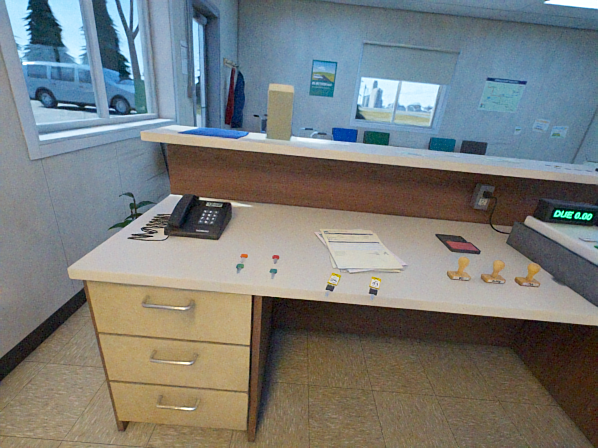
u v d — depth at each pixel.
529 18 4.378
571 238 0.927
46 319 1.434
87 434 1.074
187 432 1.111
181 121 2.833
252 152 1.279
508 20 4.557
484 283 0.885
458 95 5.008
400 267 0.905
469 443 1.170
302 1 4.535
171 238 0.966
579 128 5.174
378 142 5.196
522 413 1.311
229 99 4.312
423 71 4.837
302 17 4.617
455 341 1.677
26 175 1.258
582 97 4.977
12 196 1.205
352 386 1.358
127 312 0.843
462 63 4.818
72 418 1.120
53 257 1.444
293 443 1.110
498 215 1.368
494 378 1.474
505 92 4.971
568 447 1.191
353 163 1.288
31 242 1.313
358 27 4.653
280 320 1.645
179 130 1.208
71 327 1.526
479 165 1.110
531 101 5.020
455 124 5.194
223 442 1.091
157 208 1.190
